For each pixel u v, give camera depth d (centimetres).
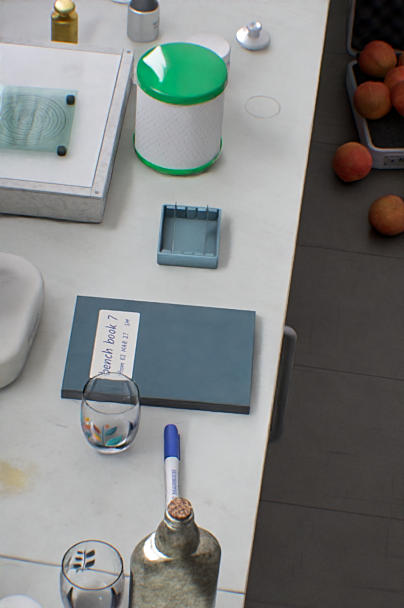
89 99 210.7
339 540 281.0
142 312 190.0
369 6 360.7
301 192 208.2
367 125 351.6
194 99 199.6
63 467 175.3
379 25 363.8
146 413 181.3
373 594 273.5
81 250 198.6
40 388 182.9
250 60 226.8
